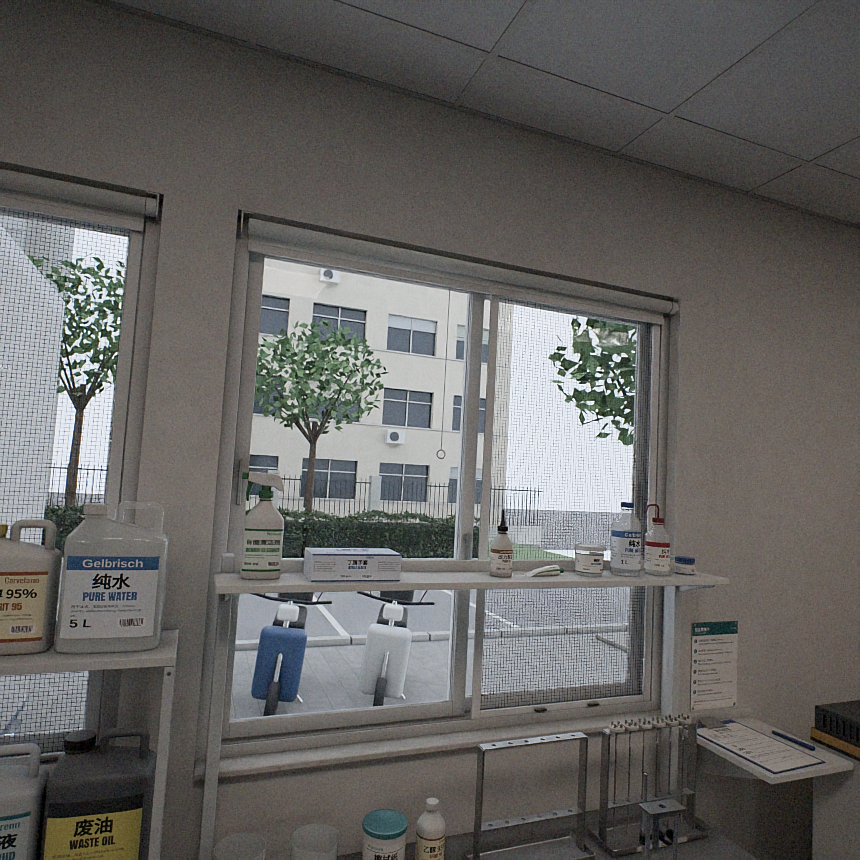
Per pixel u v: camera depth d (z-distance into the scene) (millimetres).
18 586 1201
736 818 2110
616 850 1658
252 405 1655
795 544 2279
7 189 1430
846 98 1696
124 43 1507
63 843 1197
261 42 1599
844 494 2390
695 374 2138
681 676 2052
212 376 1546
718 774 1969
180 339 1522
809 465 2326
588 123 1878
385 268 1763
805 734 2251
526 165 1921
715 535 2136
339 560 1431
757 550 2206
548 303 1963
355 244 1697
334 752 1614
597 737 1918
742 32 1474
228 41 1595
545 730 1833
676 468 2086
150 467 1483
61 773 1219
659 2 1397
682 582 1766
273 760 1551
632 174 2076
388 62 1650
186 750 1483
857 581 2394
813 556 2311
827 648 2315
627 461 2076
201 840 1425
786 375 2303
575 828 1788
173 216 1530
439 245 1797
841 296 2439
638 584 1708
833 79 1622
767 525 2230
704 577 1831
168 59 1543
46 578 1224
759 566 2206
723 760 1955
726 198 2233
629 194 2067
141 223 1529
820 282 2398
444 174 1814
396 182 1756
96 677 1461
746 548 2187
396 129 1764
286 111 1648
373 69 1681
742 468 2198
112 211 1510
